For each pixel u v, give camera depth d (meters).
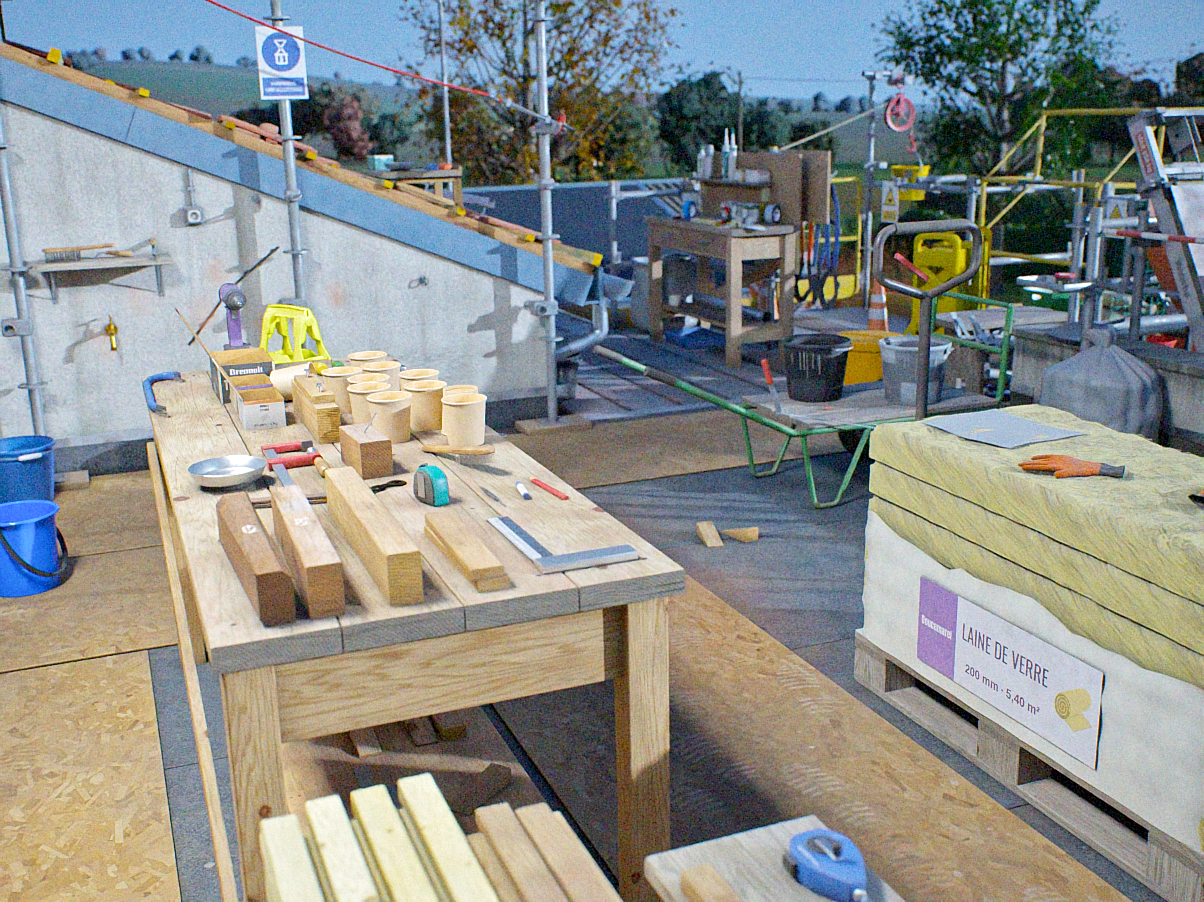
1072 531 2.650
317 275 5.877
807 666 3.561
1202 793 2.387
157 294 5.635
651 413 6.650
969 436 3.146
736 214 7.964
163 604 4.138
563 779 2.987
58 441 5.614
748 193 8.173
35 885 2.619
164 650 3.799
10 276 5.398
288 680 1.807
